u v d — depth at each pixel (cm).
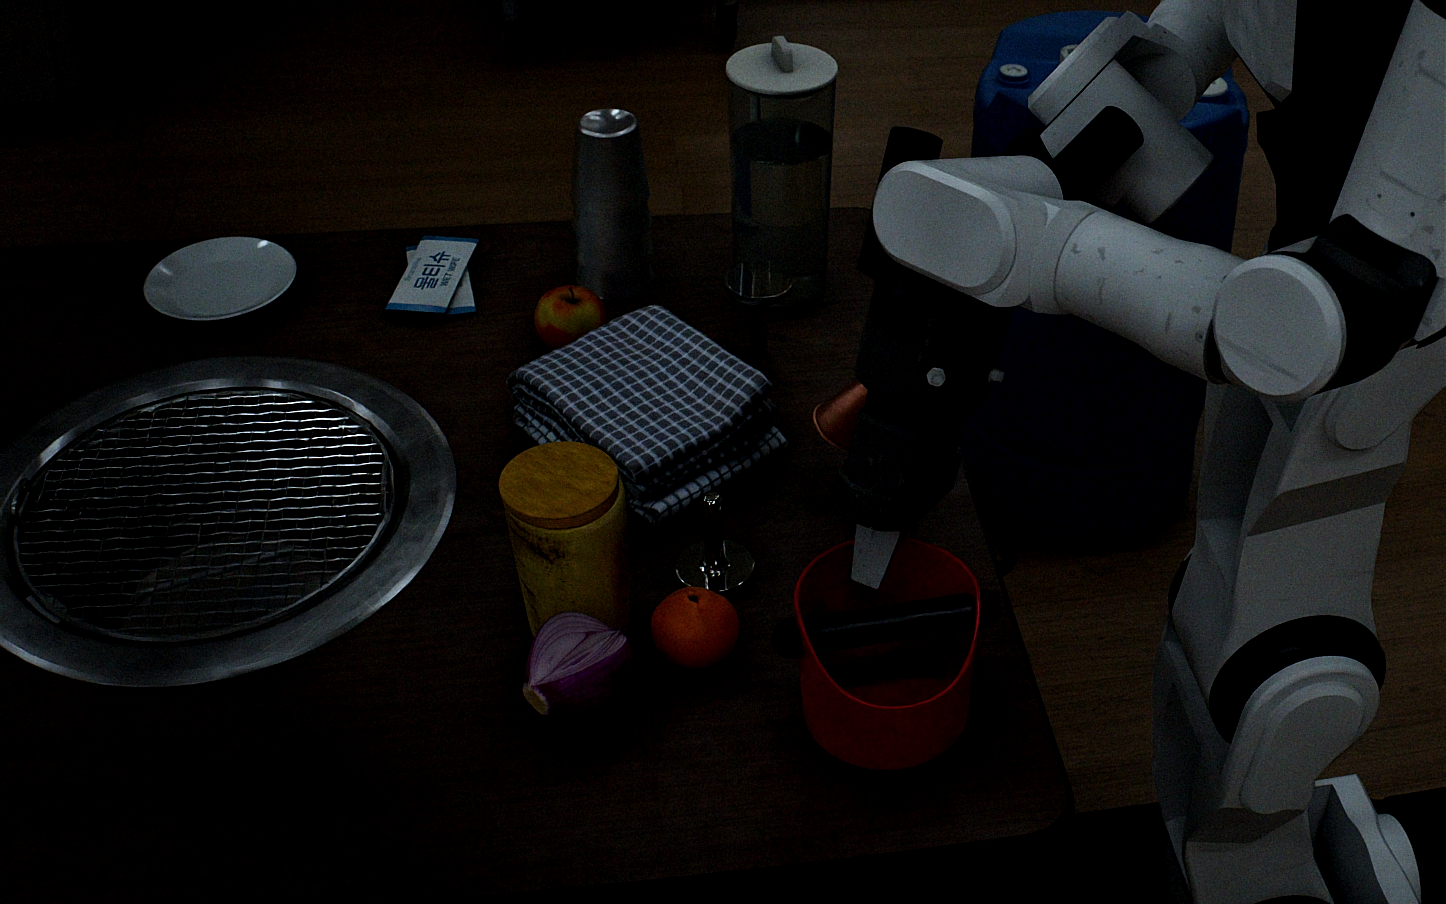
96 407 131.2
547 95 338.5
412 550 122.9
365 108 325.9
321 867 97.7
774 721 114.0
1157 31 124.5
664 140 328.0
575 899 99.8
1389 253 88.5
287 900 95.1
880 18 386.4
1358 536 129.1
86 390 133.2
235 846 97.8
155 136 307.4
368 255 155.9
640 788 107.3
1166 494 242.8
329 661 112.5
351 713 108.8
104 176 293.1
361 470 139.8
